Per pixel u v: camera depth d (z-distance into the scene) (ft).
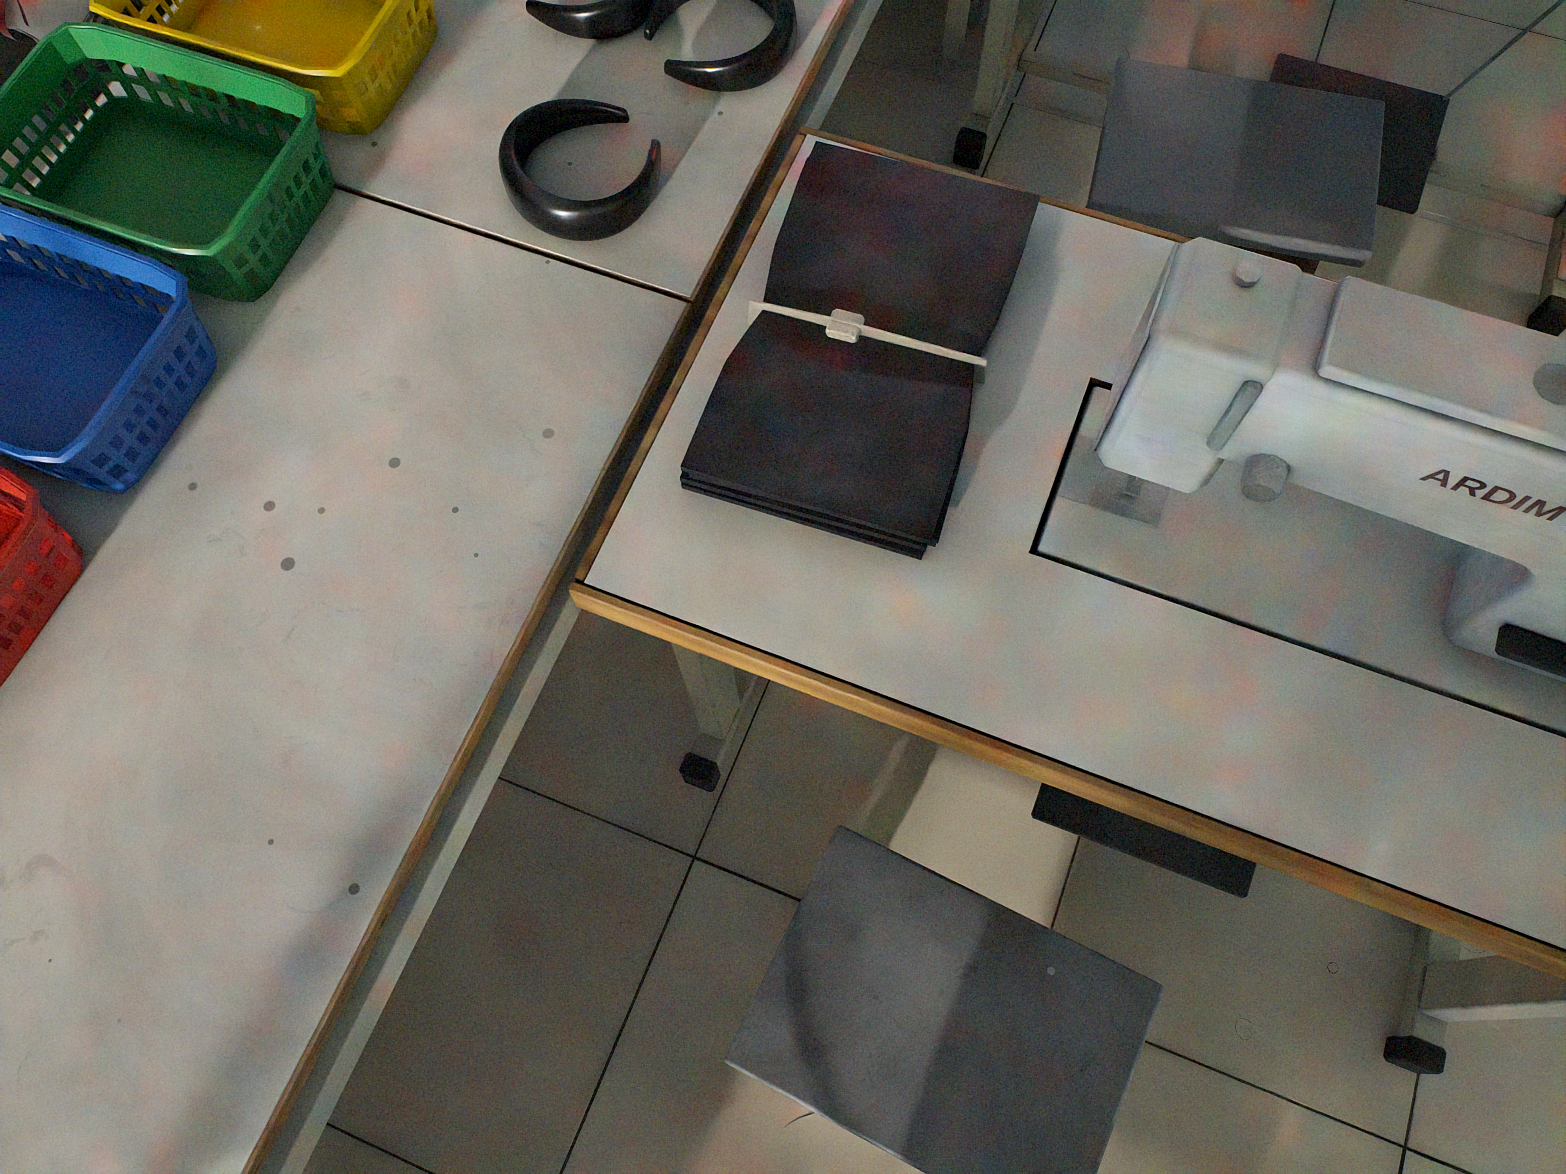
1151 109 5.060
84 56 3.702
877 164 3.560
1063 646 3.114
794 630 3.151
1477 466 2.420
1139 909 5.225
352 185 3.766
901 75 7.103
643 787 5.492
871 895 3.841
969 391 3.280
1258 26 7.178
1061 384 3.418
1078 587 3.176
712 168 3.754
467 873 5.364
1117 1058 3.636
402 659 3.149
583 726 5.612
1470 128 6.837
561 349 3.509
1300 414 2.490
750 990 5.139
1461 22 7.147
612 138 3.811
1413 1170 4.807
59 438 3.426
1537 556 2.612
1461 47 7.071
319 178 3.644
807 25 3.975
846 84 7.088
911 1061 3.648
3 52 6.477
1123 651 3.104
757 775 5.500
